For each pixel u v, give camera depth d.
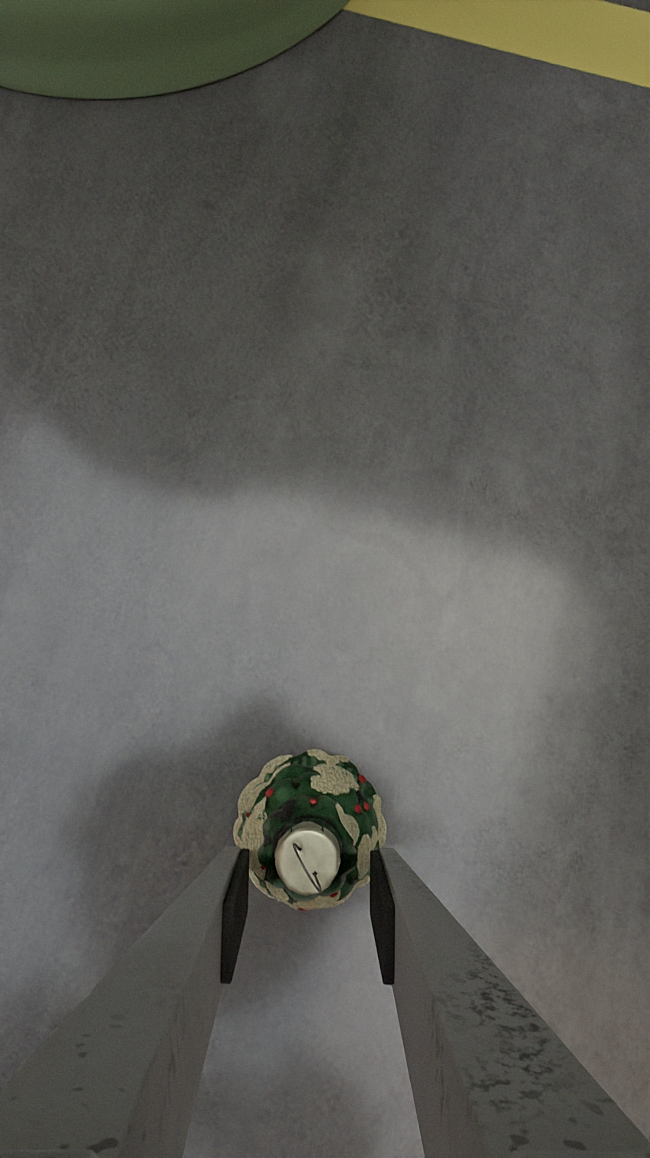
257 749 0.200
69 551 0.211
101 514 0.213
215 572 0.210
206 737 0.200
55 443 0.217
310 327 0.226
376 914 0.143
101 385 0.221
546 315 0.229
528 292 0.230
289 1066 0.184
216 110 0.242
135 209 0.234
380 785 0.198
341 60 0.247
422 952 0.103
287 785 0.164
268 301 0.228
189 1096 0.097
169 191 0.236
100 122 0.241
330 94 0.244
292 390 0.222
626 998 0.188
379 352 0.225
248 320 0.227
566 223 0.235
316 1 0.236
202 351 0.224
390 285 0.230
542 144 0.241
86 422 0.219
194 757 0.199
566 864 0.195
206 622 0.207
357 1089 0.183
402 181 0.238
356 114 0.243
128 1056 0.075
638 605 0.210
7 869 0.193
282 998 0.187
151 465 0.216
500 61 0.248
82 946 0.189
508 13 0.252
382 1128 0.181
